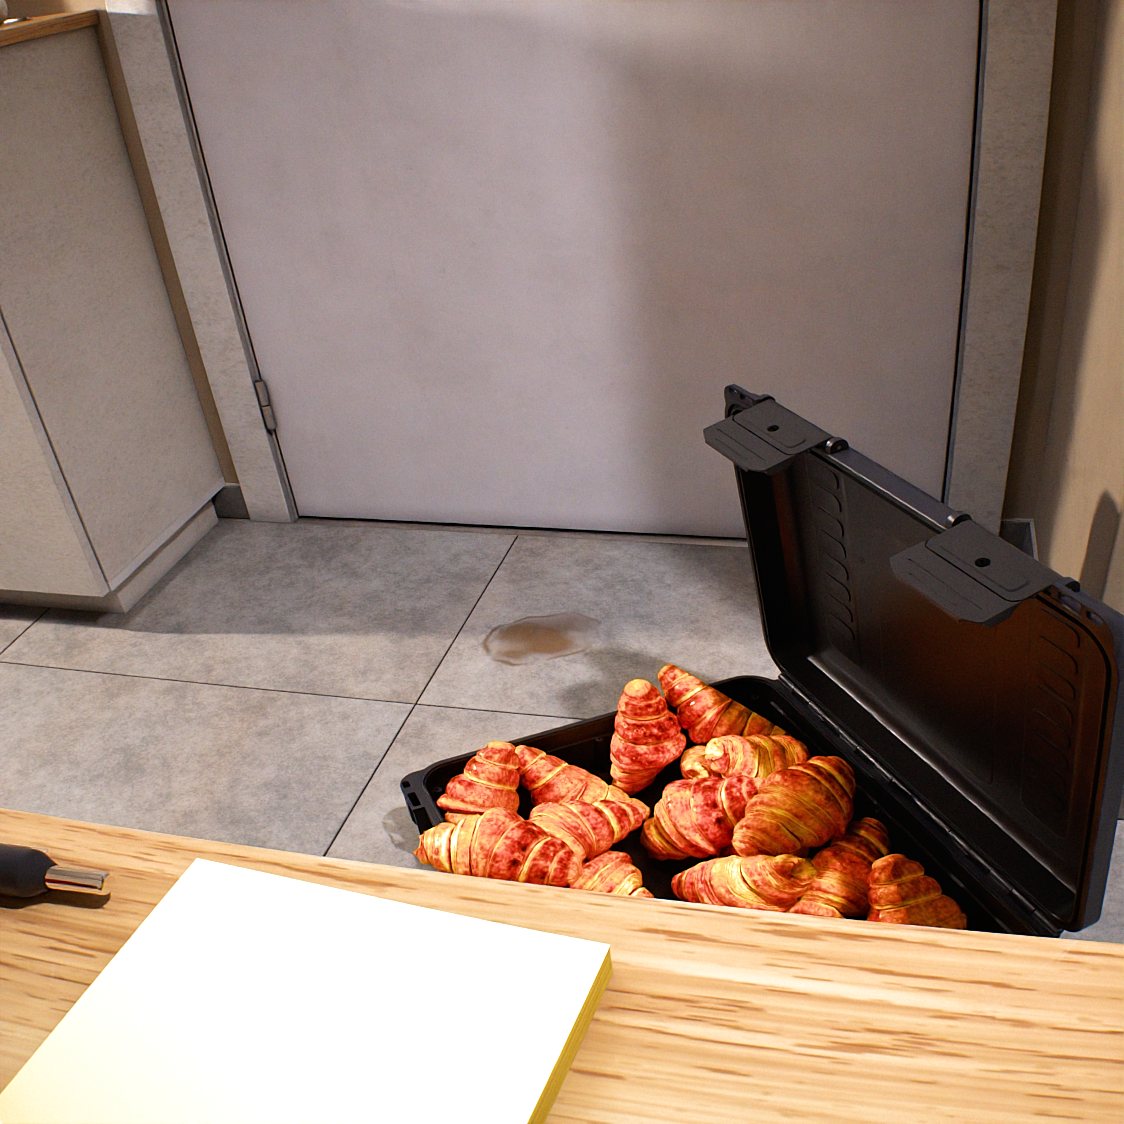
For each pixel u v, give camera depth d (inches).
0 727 58.93
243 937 7.89
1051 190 52.82
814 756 50.15
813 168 54.75
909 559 32.99
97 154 59.61
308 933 7.90
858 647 47.34
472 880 8.71
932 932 7.92
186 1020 7.30
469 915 8.40
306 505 75.01
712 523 68.91
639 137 55.68
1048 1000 7.32
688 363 62.79
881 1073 6.98
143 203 63.91
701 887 42.28
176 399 69.26
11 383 56.10
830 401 62.29
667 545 69.70
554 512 70.97
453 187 59.40
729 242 58.04
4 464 59.64
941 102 51.44
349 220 61.84
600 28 52.75
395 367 67.04
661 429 65.72
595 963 7.52
